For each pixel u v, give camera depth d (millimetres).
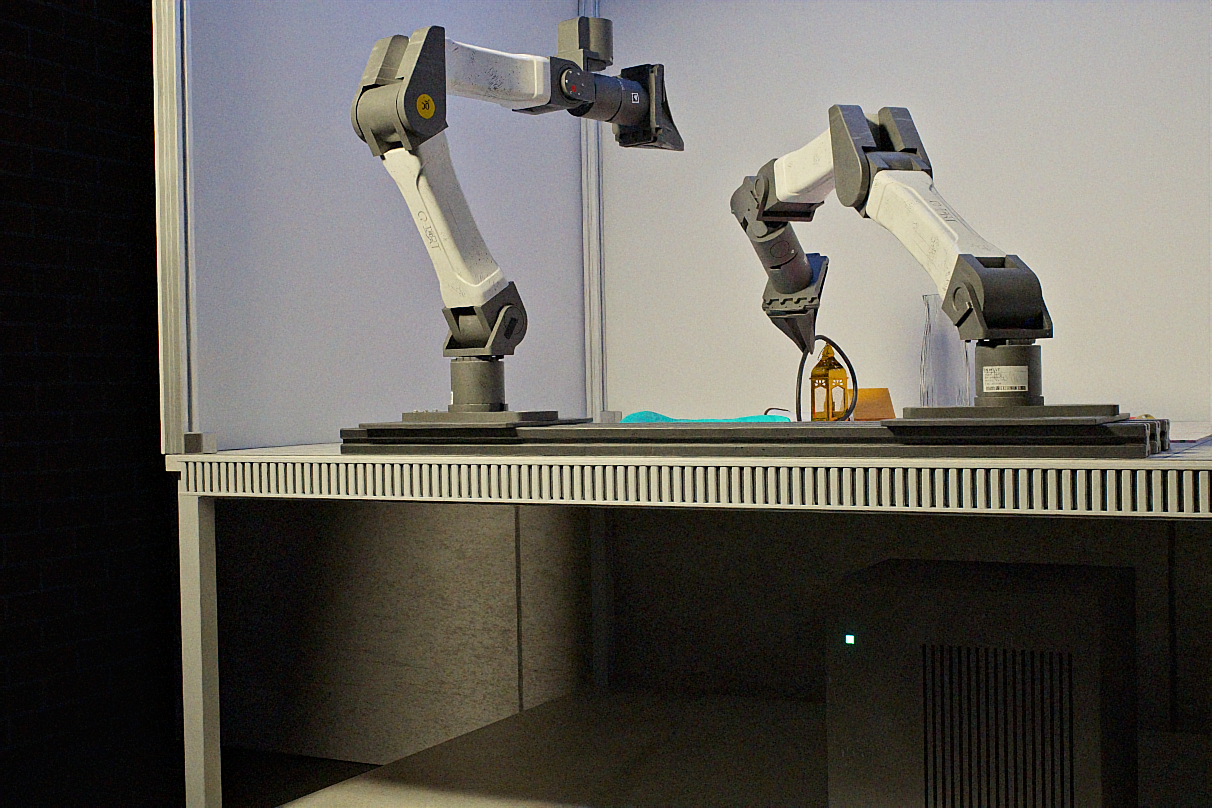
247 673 3254
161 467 3743
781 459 1447
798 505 1407
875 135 1704
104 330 3577
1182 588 2389
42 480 3400
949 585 1679
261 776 3036
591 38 1844
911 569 1828
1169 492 1252
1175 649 2395
